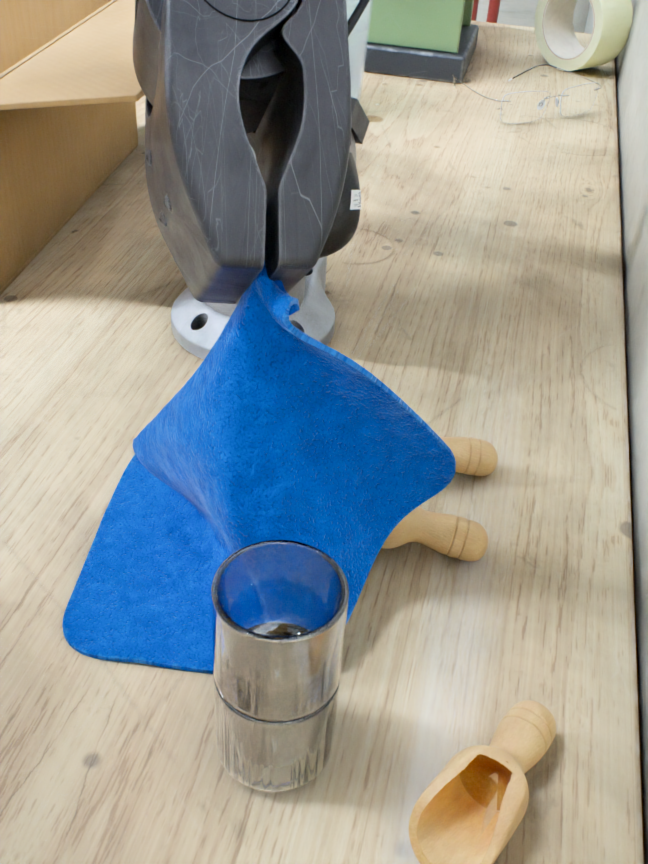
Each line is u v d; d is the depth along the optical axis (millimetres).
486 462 485
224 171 312
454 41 1025
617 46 1072
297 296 581
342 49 323
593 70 1113
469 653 403
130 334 594
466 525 436
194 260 342
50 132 664
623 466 512
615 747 369
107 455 497
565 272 693
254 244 318
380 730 370
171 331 600
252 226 317
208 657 391
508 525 469
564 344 611
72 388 544
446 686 389
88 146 736
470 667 397
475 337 612
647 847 347
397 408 364
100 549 438
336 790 349
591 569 448
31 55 622
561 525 471
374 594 428
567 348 607
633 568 470
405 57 1039
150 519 456
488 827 332
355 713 376
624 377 584
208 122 309
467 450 484
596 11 1040
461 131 922
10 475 481
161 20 319
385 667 395
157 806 340
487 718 377
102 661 390
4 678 381
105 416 524
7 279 631
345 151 323
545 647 408
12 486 474
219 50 311
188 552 440
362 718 374
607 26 1043
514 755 339
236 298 364
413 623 415
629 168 815
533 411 549
